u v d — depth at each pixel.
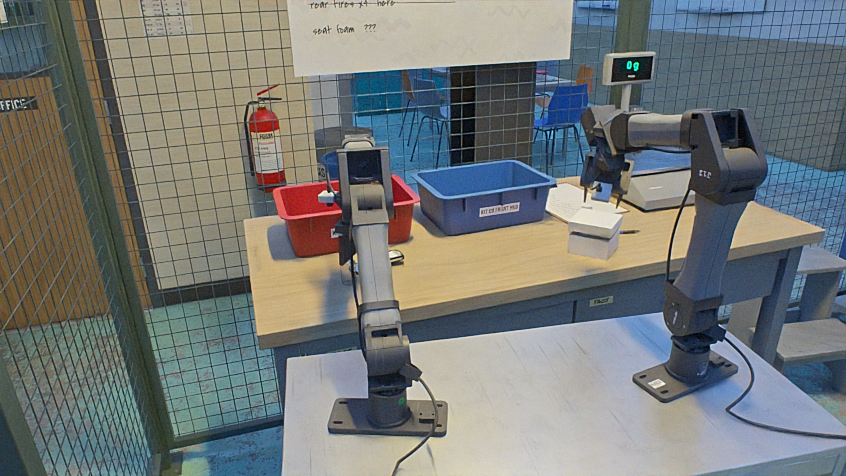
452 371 1.040
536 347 1.102
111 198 1.630
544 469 0.819
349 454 0.857
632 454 0.840
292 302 1.256
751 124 0.843
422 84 5.158
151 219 2.910
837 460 0.849
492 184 1.807
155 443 1.914
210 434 2.016
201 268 3.084
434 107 5.160
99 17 2.521
